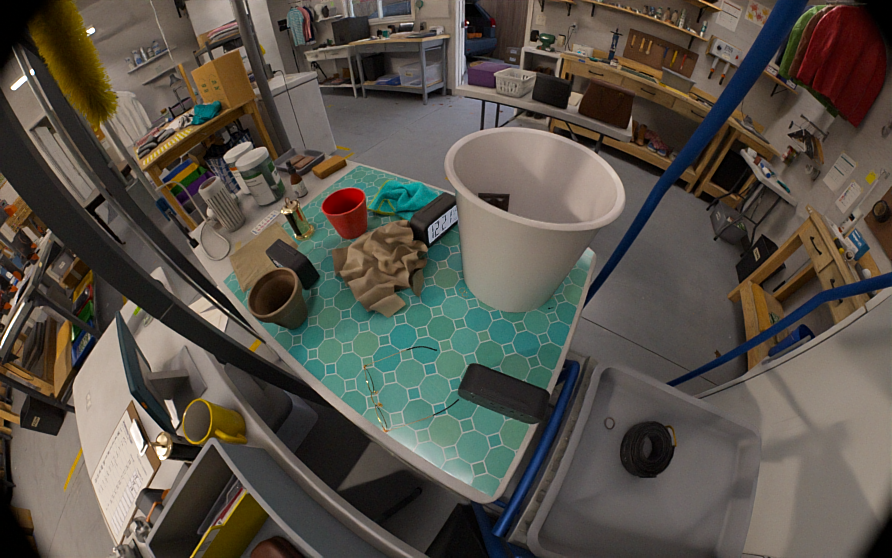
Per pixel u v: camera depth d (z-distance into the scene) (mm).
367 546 268
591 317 1320
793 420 238
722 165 1730
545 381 435
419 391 429
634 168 2280
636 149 2164
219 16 1955
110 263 166
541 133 432
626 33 1698
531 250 340
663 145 2069
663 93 1616
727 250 1642
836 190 602
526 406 338
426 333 492
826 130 617
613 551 245
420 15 2519
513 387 356
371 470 913
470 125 2668
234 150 681
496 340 483
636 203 1920
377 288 503
